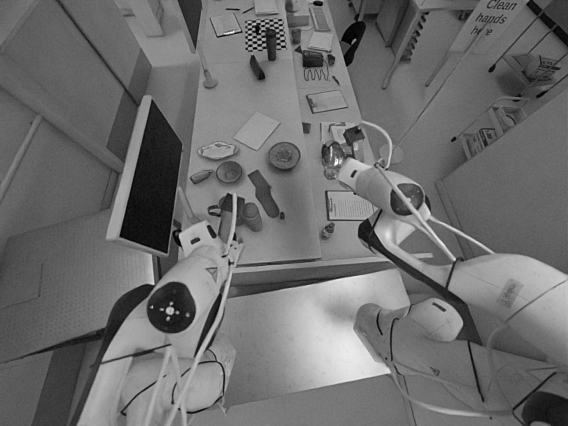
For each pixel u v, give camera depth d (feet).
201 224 1.344
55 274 4.057
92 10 7.043
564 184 4.242
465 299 1.153
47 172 5.540
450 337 1.760
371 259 3.264
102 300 3.866
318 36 6.858
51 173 5.637
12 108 4.890
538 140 4.606
